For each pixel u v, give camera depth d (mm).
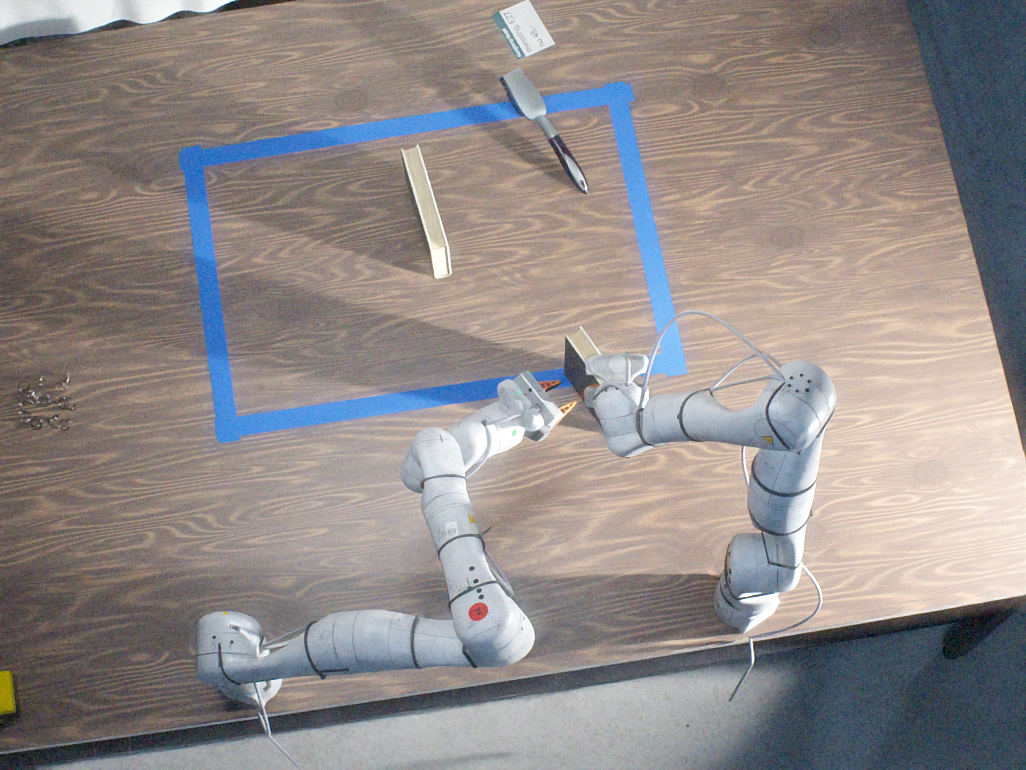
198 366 3406
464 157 3521
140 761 3904
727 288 3444
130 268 3461
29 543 3312
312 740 3917
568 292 3443
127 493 3338
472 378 3397
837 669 3954
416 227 3481
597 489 3337
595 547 3306
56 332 3426
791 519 2821
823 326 3422
